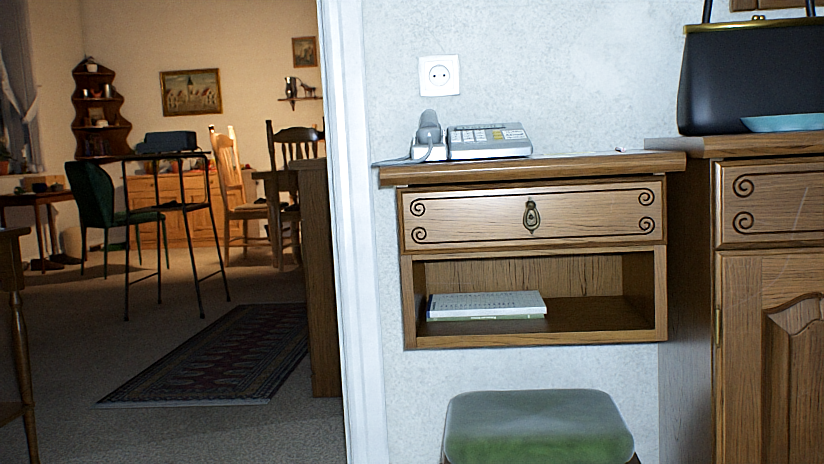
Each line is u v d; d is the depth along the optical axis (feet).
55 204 23.259
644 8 4.591
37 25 22.707
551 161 3.720
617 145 4.707
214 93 25.137
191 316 13.869
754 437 3.624
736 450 3.639
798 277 3.513
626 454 3.858
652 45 4.614
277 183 18.122
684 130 4.310
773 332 3.581
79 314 14.606
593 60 4.654
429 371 4.990
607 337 3.939
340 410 8.453
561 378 4.923
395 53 4.748
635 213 3.776
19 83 21.391
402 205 3.870
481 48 4.701
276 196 18.165
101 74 24.976
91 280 18.741
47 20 23.255
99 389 9.717
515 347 4.922
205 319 13.550
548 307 4.554
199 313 14.097
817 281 3.508
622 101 4.671
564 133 4.724
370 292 4.902
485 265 4.837
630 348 4.860
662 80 4.635
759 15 4.256
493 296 4.647
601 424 4.038
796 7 4.462
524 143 4.021
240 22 24.871
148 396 9.255
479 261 4.837
